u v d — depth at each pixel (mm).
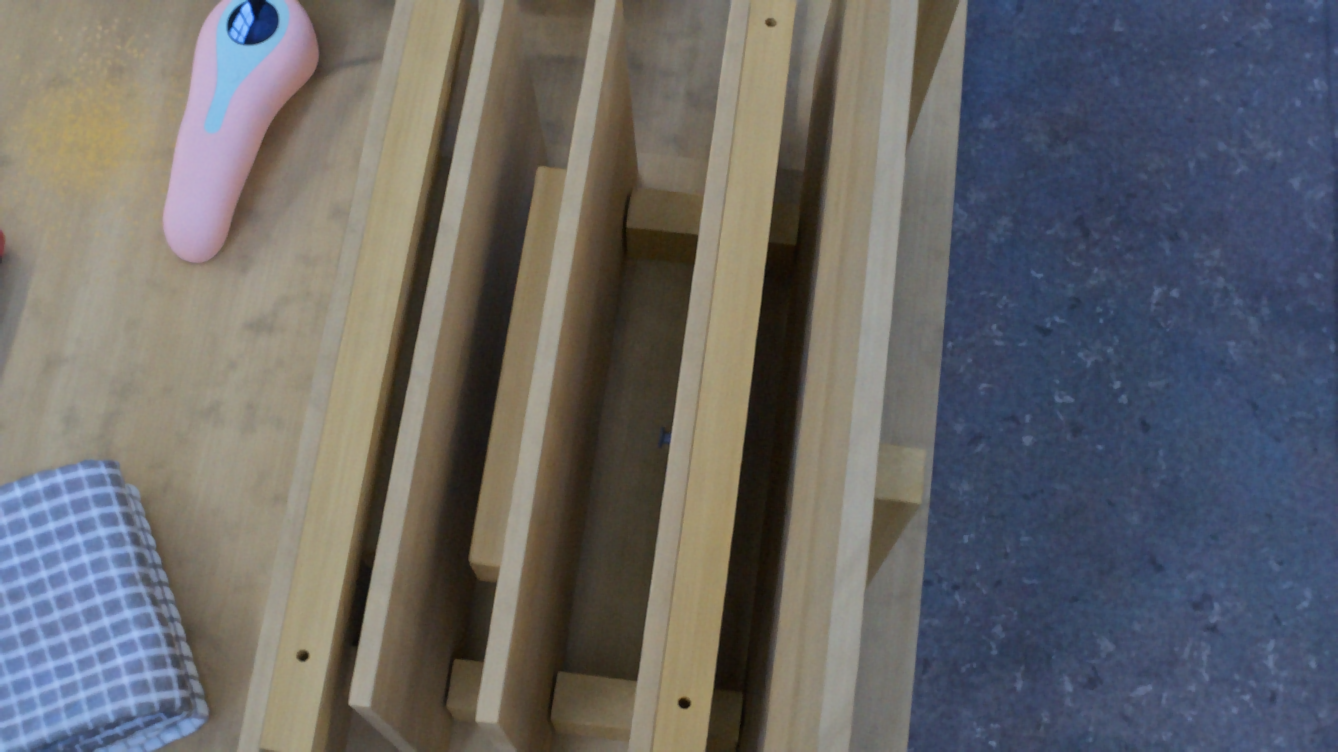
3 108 1056
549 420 764
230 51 1014
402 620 757
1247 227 1640
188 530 961
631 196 970
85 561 885
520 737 782
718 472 745
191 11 1079
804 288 875
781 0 827
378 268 779
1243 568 1524
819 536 617
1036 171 1661
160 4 1081
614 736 894
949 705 1484
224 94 1004
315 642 720
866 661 934
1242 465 1557
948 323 1607
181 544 958
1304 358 1593
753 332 768
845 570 547
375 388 760
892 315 1004
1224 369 1590
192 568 954
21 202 1033
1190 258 1629
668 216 966
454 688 875
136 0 1082
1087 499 1547
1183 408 1577
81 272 1016
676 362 979
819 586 592
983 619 1510
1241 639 1501
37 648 871
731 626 926
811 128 999
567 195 793
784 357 961
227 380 992
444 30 822
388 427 808
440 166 855
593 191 826
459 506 863
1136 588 1518
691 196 970
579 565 938
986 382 1587
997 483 1553
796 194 1015
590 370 894
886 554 655
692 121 1049
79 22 1077
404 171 796
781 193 1015
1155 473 1555
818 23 1072
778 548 806
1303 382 1585
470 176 798
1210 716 1478
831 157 811
